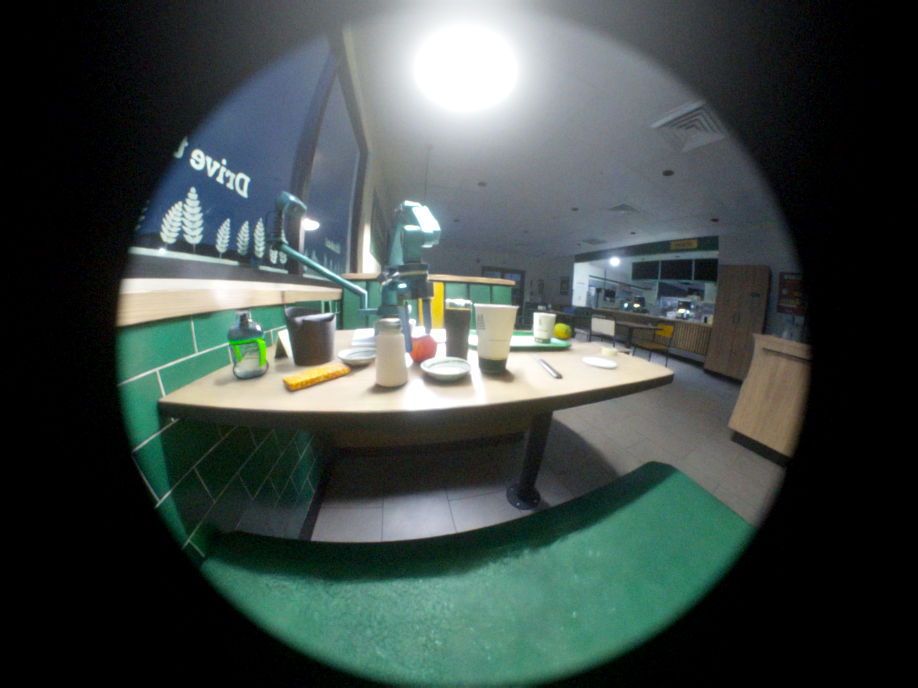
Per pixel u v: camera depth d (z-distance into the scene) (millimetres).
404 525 717
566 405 342
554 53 681
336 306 1199
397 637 147
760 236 1641
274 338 562
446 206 3772
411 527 712
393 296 677
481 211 3964
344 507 751
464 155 2124
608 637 124
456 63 406
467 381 382
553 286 8088
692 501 313
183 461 190
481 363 440
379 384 347
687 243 3102
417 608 194
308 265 577
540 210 3618
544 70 845
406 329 424
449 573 255
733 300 2128
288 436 598
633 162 1644
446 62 434
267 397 255
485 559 282
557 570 251
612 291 7860
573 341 836
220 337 329
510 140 1775
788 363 611
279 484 484
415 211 466
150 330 154
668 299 5227
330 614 156
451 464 1114
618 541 281
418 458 1144
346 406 266
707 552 186
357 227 1771
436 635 157
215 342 313
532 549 297
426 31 583
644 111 927
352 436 1021
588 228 4115
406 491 901
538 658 119
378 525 698
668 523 284
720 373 2434
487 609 197
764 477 556
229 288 355
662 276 5123
